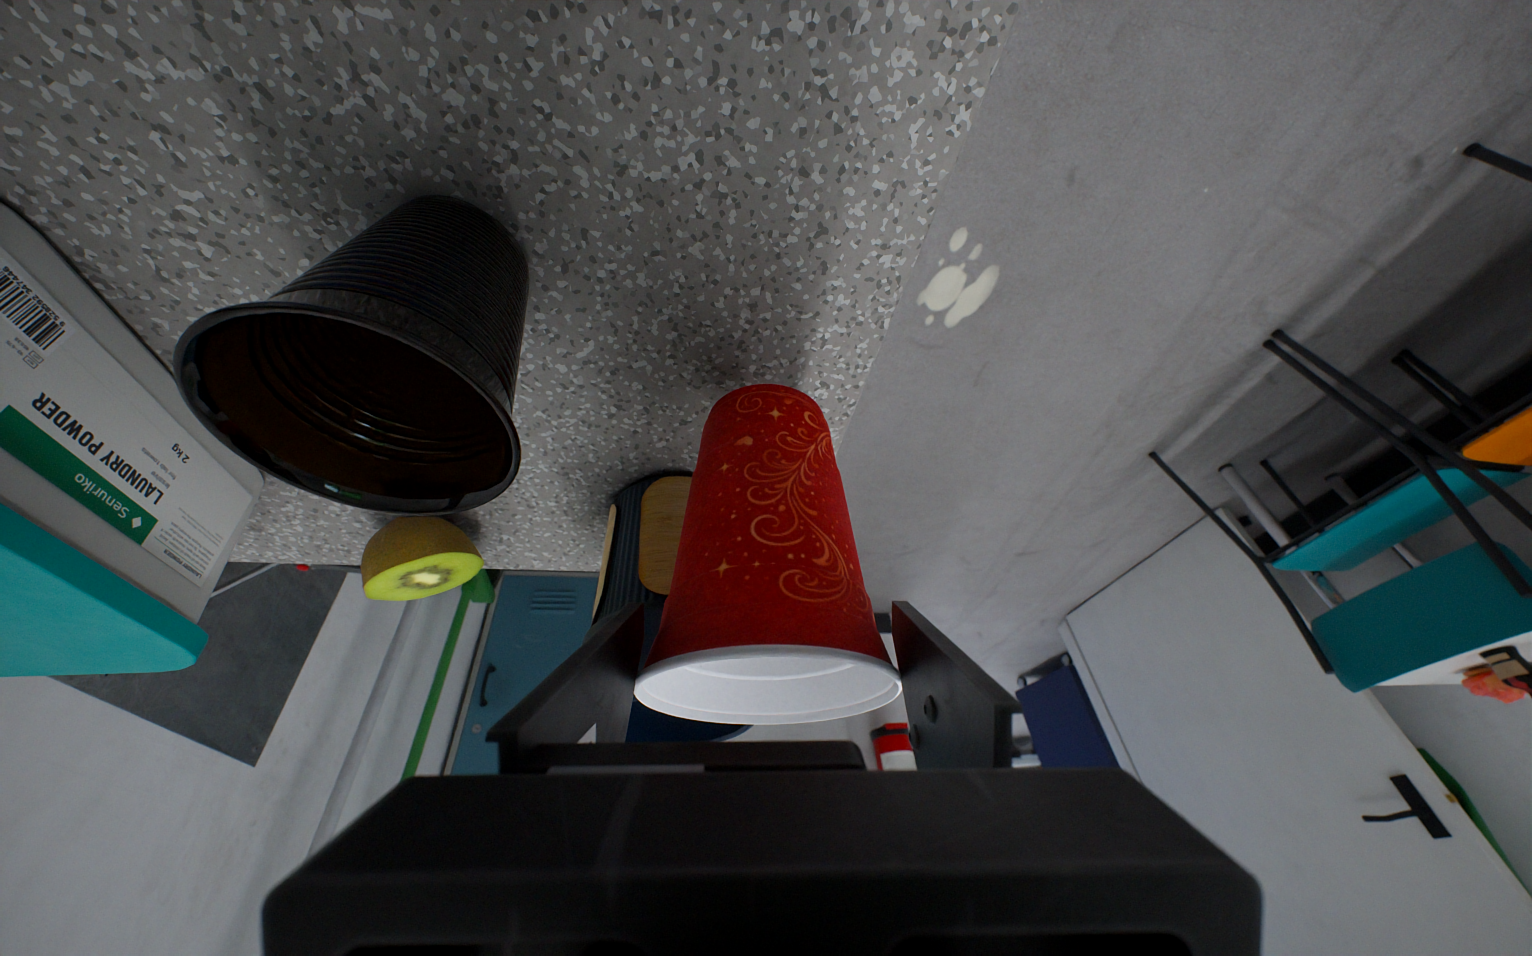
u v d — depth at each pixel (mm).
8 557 155
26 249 164
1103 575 2420
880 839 58
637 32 145
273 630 771
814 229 190
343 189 168
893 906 54
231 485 237
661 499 268
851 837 58
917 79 158
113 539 186
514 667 1618
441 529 277
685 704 182
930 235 1122
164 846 618
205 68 143
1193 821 2038
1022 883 54
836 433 272
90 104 147
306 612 841
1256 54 921
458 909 53
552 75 150
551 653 1666
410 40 142
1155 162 1046
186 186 164
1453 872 1394
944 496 1847
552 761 80
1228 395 1575
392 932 53
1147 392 1537
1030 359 1405
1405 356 1484
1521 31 928
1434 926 1419
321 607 878
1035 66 908
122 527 189
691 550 164
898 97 161
